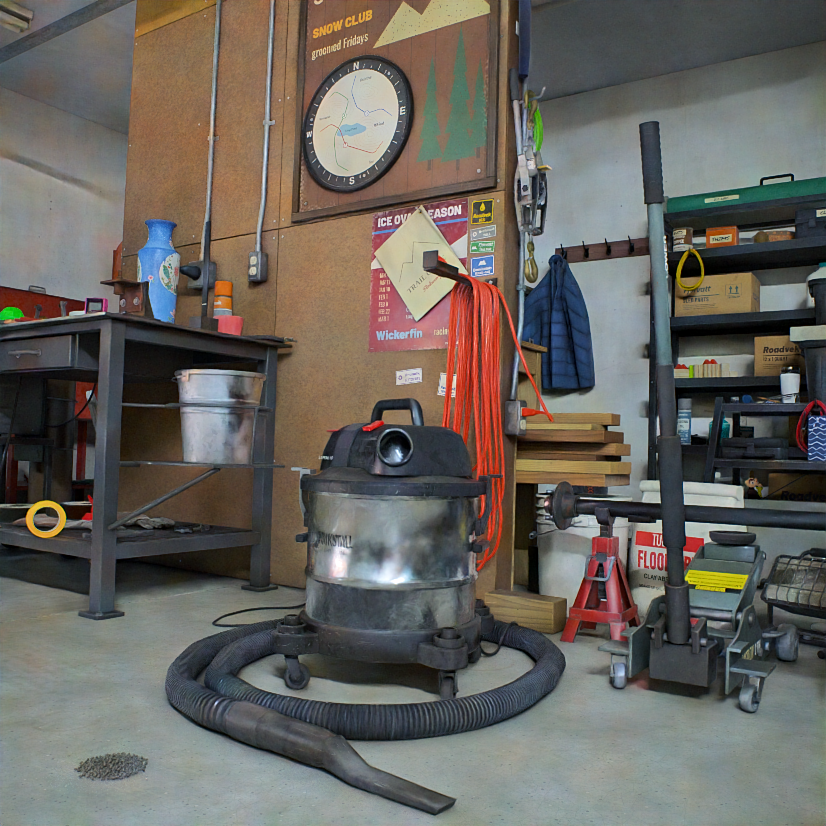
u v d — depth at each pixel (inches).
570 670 72.99
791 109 168.56
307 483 66.41
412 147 104.23
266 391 110.09
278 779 46.98
